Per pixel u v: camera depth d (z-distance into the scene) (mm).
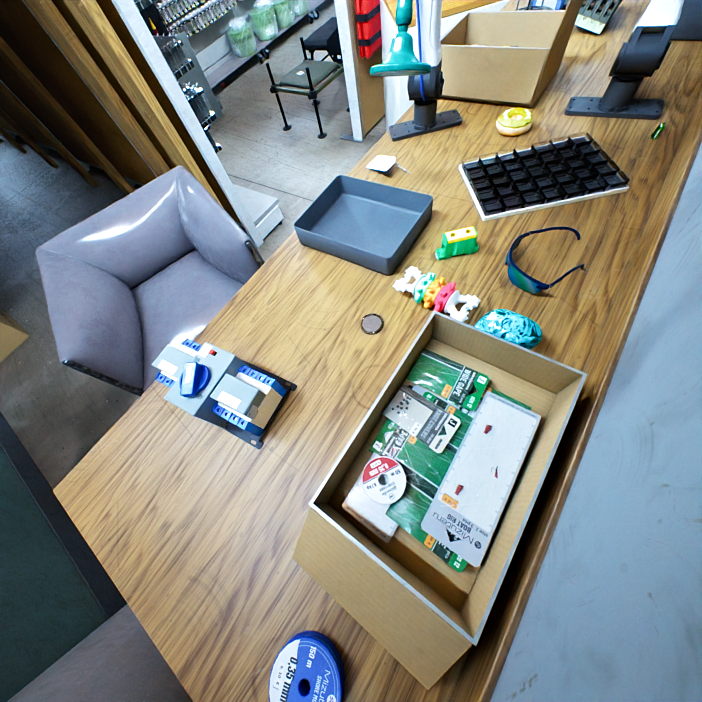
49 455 1575
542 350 499
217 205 1087
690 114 689
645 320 379
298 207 2157
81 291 1066
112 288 1172
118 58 1115
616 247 564
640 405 293
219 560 442
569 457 364
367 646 369
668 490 208
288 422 522
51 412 1704
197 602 423
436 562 392
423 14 640
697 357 250
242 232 991
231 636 398
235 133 2852
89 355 937
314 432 505
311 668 352
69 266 1135
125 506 506
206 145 1477
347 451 406
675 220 460
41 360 1913
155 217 1247
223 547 449
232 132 2873
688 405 232
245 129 2853
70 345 907
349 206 753
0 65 2160
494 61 774
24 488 1377
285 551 432
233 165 2589
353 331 584
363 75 2102
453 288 534
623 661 175
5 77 2292
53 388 1785
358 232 704
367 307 604
